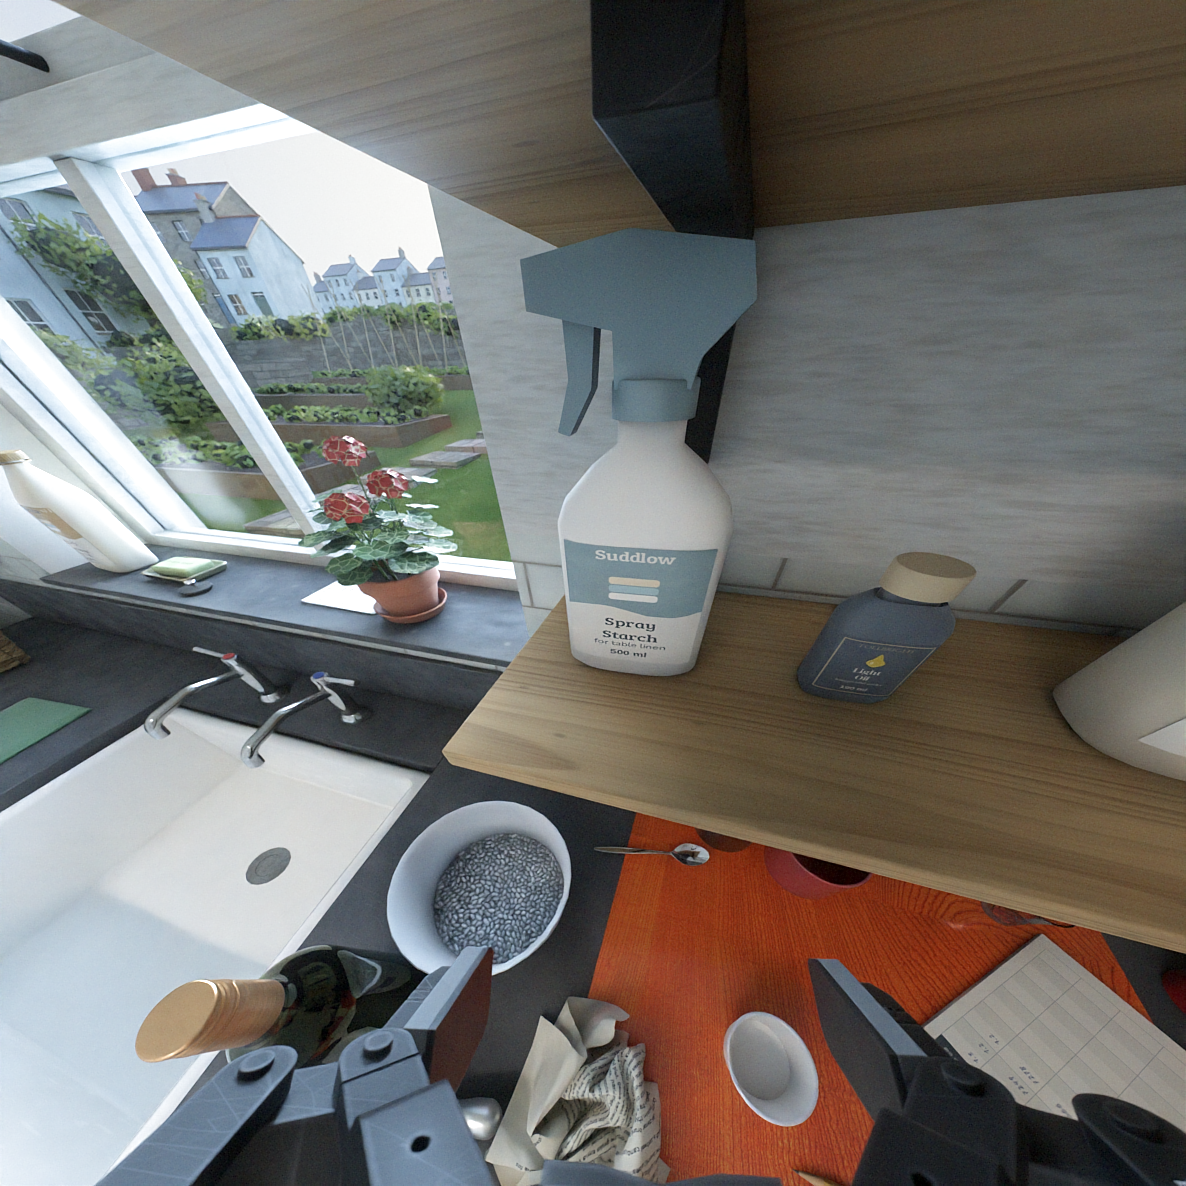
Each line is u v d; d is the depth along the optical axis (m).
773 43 0.075
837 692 0.241
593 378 0.160
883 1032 0.078
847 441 0.251
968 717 0.235
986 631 0.304
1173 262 0.170
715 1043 0.358
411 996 0.096
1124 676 0.201
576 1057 0.322
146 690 0.767
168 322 0.500
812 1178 0.296
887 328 0.209
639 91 0.064
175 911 0.653
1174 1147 0.055
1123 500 0.235
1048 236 0.174
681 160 0.083
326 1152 0.064
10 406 0.688
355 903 0.458
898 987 0.386
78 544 0.731
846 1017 0.087
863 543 0.297
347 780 0.717
